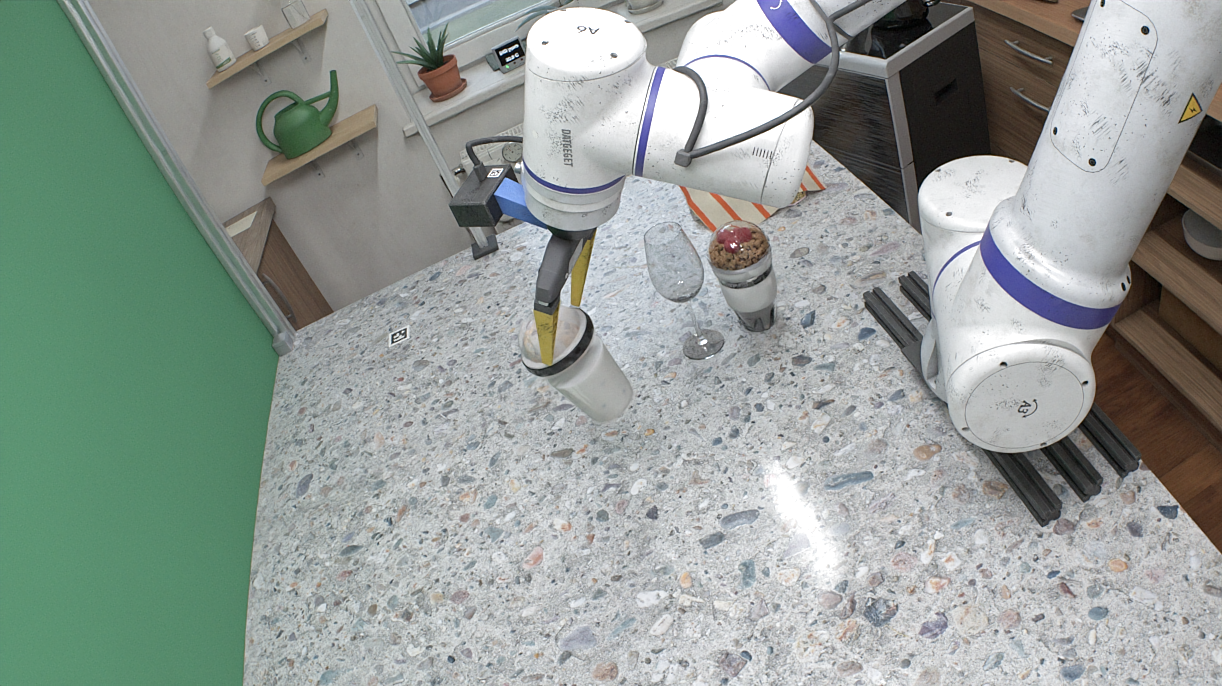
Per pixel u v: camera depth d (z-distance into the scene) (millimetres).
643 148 655
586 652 959
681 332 1351
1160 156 537
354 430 1456
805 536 980
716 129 640
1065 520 856
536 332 952
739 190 672
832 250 1378
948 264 829
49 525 810
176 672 934
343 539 1249
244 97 2131
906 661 810
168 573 1027
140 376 1162
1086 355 682
